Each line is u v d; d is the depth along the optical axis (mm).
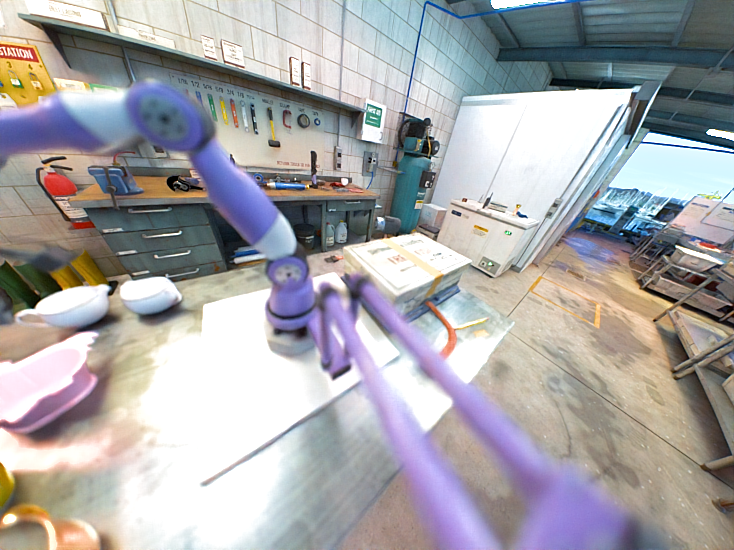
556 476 67
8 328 342
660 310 2662
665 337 2104
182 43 1184
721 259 2790
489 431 88
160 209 1120
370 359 119
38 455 222
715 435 1188
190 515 216
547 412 1199
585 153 2100
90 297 409
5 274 1035
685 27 1592
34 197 1105
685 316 2081
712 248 3321
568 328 1975
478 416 94
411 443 81
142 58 1117
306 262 334
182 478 240
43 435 239
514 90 3743
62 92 147
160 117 171
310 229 2039
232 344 400
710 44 1655
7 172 992
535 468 74
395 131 2567
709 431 1209
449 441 996
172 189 1173
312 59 1649
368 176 2666
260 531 217
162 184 1276
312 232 2055
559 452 1017
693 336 1740
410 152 2507
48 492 199
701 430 1211
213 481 244
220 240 1731
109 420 271
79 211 1191
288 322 361
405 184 2617
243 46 1361
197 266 1404
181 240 1263
